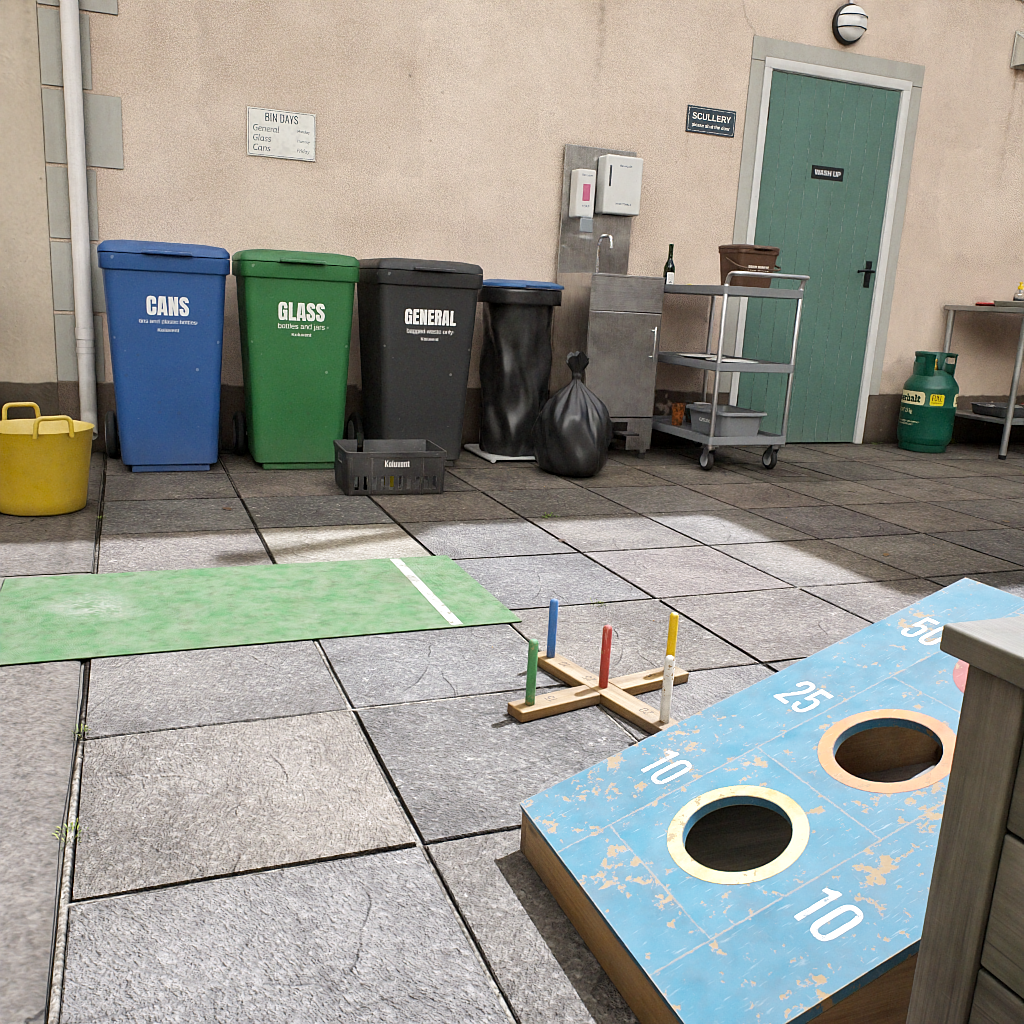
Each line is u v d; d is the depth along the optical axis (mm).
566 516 3484
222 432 4425
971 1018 652
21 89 3824
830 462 5042
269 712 1765
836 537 3374
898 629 1492
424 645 2138
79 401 4169
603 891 1151
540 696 1844
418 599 2437
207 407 3851
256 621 2216
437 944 1164
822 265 5440
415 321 4057
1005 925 624
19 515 3050
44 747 1590
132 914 1188
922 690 1337
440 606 2390
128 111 3981
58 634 2072
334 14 4186
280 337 3874
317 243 4385
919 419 5546
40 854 1301
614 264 4924
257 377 3890
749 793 1239
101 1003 1041
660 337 5159
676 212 5021
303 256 3814
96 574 2496
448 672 1994
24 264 3970
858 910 1023
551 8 4530
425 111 4426
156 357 3720
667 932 1066
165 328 3703
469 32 4416
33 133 3874
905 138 5437
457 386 4216
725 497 3971
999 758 616
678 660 2131
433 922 1204
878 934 989
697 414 4758
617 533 3259
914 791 1162
